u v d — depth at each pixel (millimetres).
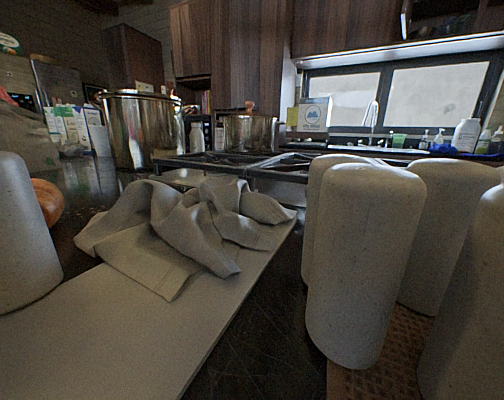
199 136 790
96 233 220
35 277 135
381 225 78
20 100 2431
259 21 1867
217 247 191
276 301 148
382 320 93
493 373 65
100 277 161
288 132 2072
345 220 85
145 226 218
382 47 1736
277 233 240
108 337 115
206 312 133
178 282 151
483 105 1835
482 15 1467
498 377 64
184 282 156
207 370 104
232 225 211
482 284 68
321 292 103
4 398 88
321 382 101
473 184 107
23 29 2810
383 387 97
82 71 3492
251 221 241
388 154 1686
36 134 541
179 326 123
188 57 2311
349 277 89
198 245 176
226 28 2028
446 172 113
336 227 89
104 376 97
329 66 2274
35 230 136
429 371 88
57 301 138
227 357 111
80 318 126
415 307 136
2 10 2623
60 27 3157
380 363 107
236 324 130
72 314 128
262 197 276
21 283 129
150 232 218
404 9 1288
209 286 155
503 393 64
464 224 113
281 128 2112
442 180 114
